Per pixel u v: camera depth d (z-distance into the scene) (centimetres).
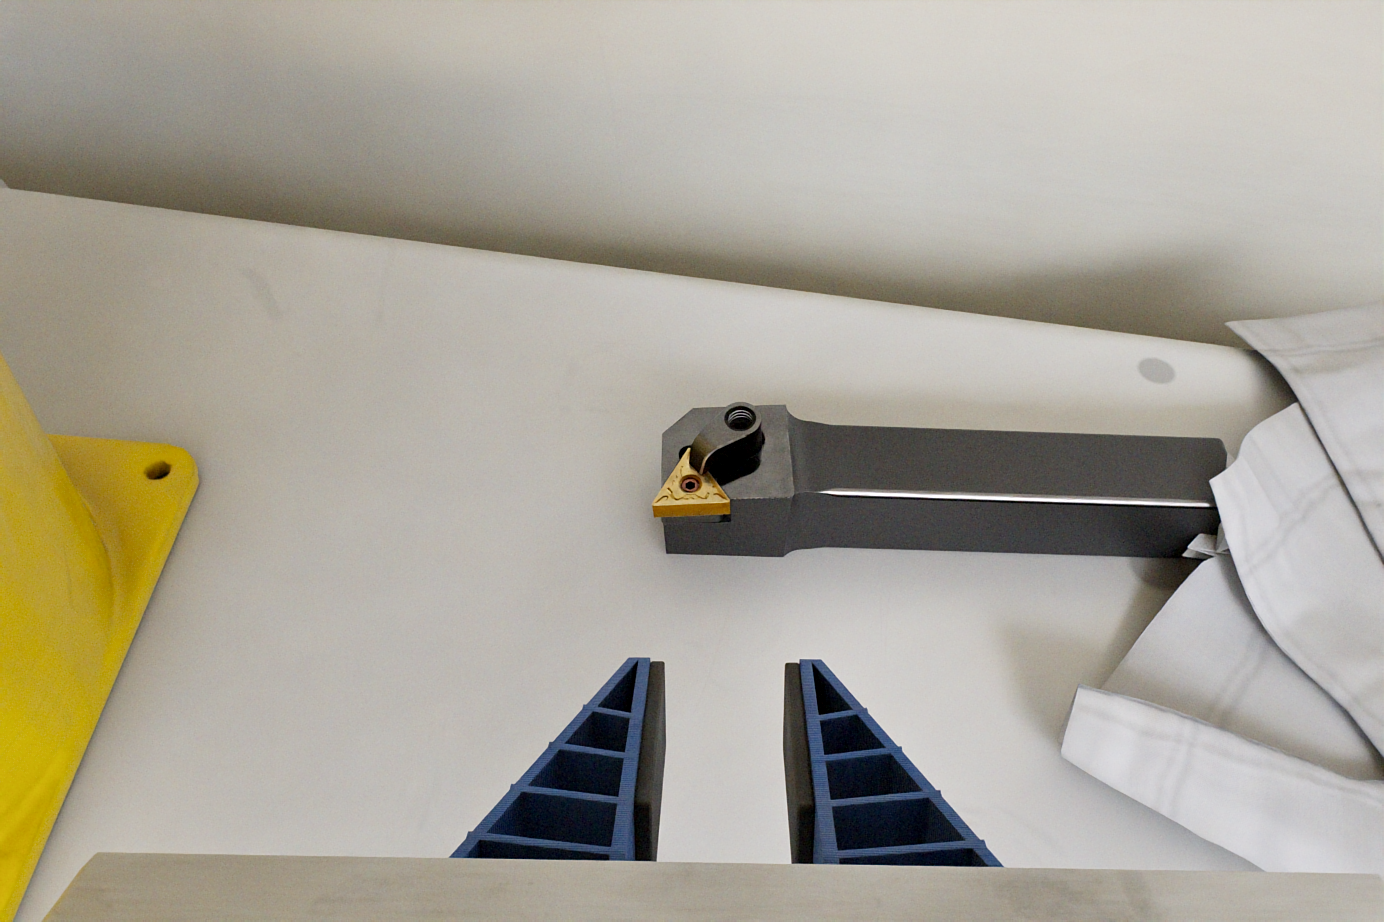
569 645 24.5
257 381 28.9
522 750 23.0
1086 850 22.2
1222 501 24.8
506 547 26.0
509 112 41.2
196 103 42.8
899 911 8.5
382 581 25.3
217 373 29.0
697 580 25.7
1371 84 36.0
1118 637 25.2
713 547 25.9
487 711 23.5
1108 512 25.3
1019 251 42.5
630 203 43.4
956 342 30.8
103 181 46.2
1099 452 25.9
